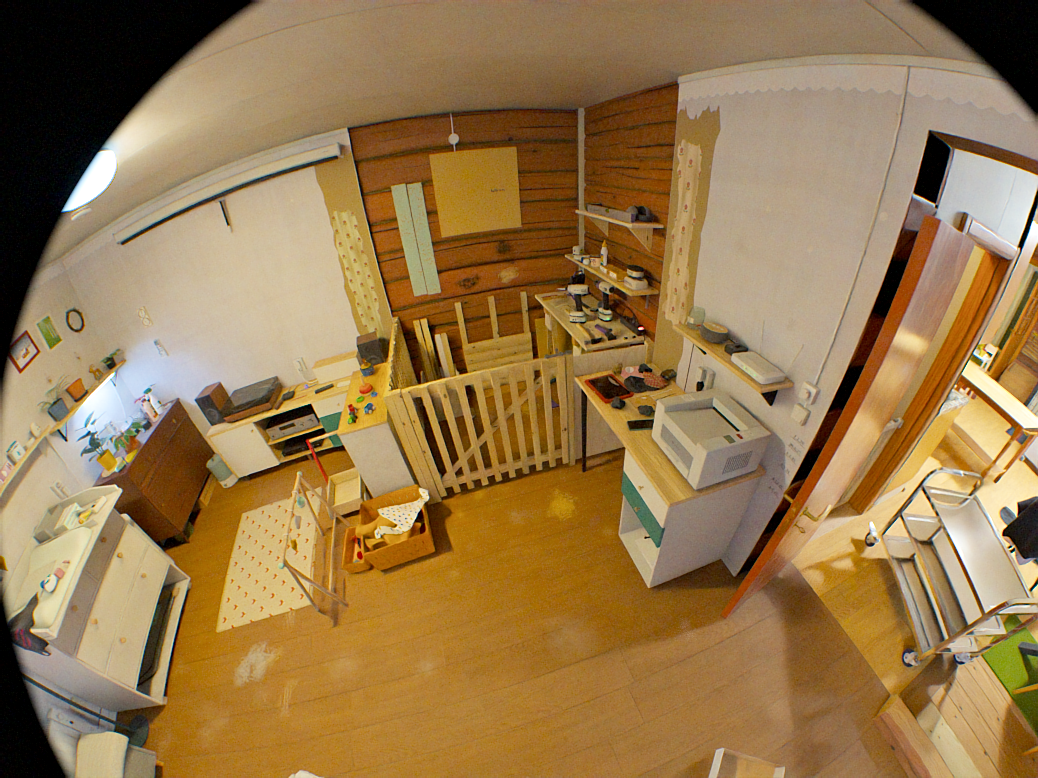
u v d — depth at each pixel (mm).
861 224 800
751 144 1007
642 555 2055
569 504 2383
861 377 808
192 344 1954
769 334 1311
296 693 1479
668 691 1578
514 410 2127
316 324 2350
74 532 939
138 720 1152
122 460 1551
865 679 1528
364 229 2056
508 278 2754
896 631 1687
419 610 1854
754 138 983
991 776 1028
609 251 2382
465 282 2650
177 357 1942
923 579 1727
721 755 1290
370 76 838
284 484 2518
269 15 274
